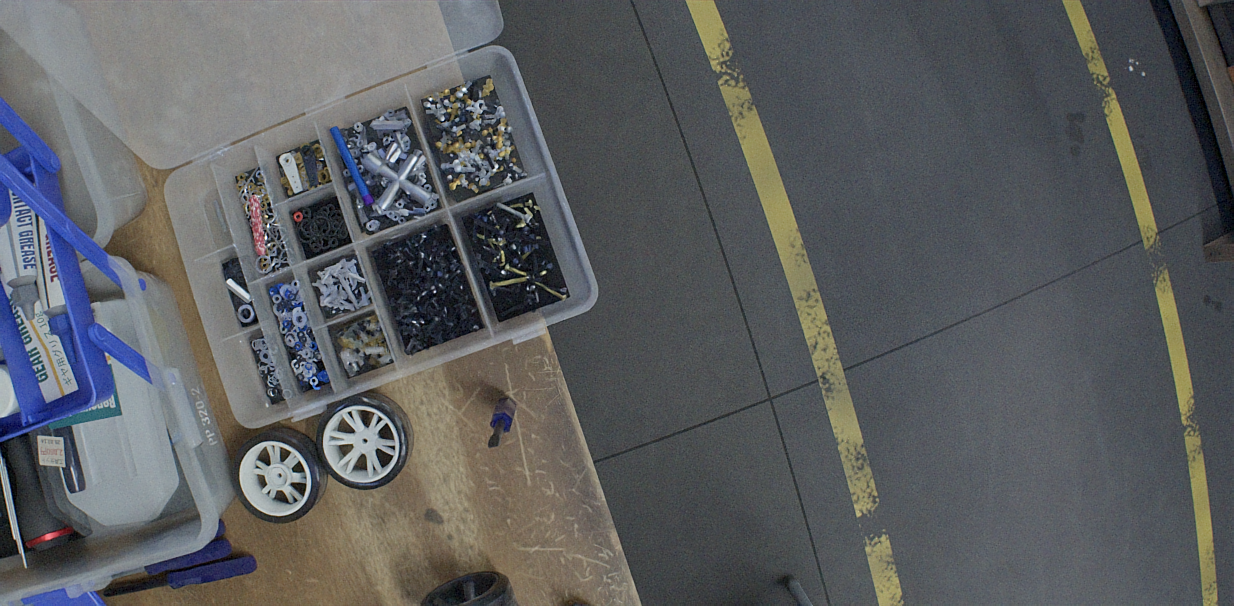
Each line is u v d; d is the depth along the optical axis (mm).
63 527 447
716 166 1258
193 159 495
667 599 1240
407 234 494
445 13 1264
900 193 1257
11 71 497
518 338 492
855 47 1263
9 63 497
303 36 497
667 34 1263
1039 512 1243
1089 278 1254
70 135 495
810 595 1240
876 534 1243
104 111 496
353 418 491
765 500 1245
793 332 1251
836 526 1243
